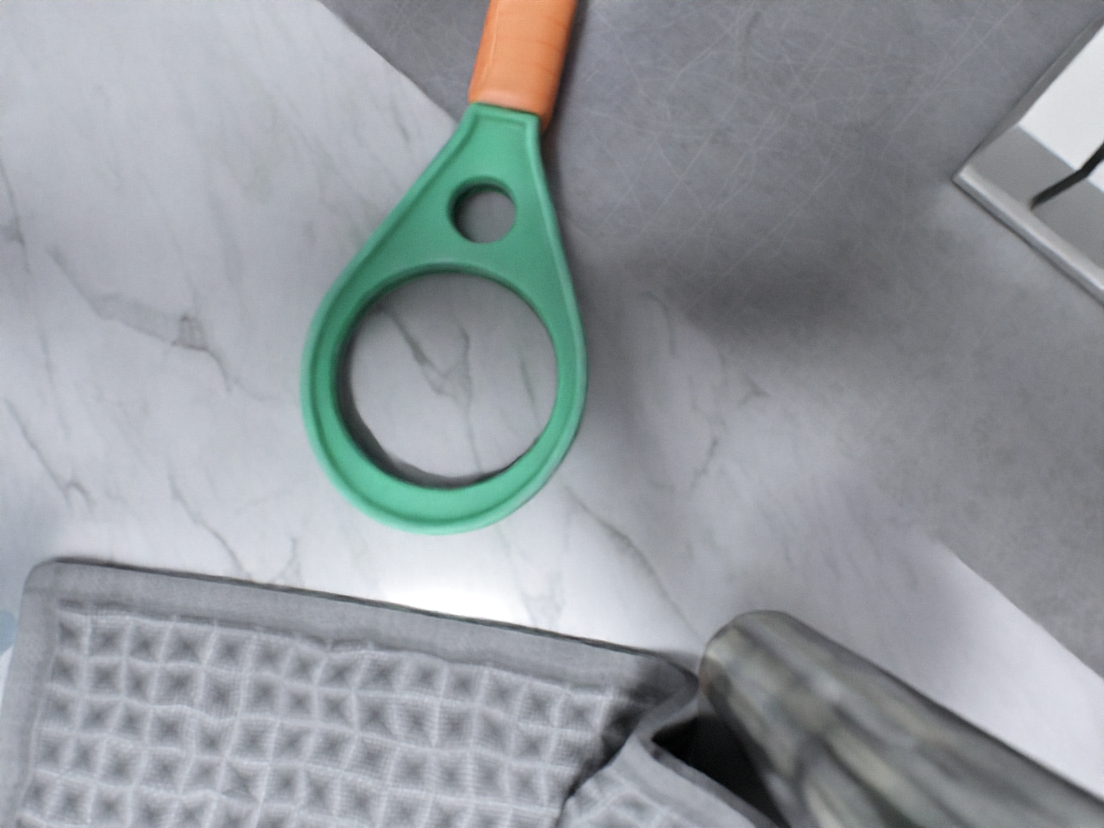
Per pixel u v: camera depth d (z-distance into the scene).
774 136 0.168
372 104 0.168
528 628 0.156
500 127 0.156
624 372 0.161
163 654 0.154
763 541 0.157
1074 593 0.158
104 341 0.164
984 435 0.161
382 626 0.154
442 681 0.153
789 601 0.156
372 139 0.167
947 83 0.168
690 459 0.159
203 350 0.163
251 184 0.167
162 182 0.167
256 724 0.153
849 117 0.168
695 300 0.165
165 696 0.154
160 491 0.161
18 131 0.169
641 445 0.159
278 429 0.161
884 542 0.156
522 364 0.161
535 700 0.152
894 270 0.165
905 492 0.160
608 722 0.151
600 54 0.171
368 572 0.158
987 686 0.153
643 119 0.169
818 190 0.167
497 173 0.155
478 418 0.161
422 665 0.153
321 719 0.153
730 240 0.166
